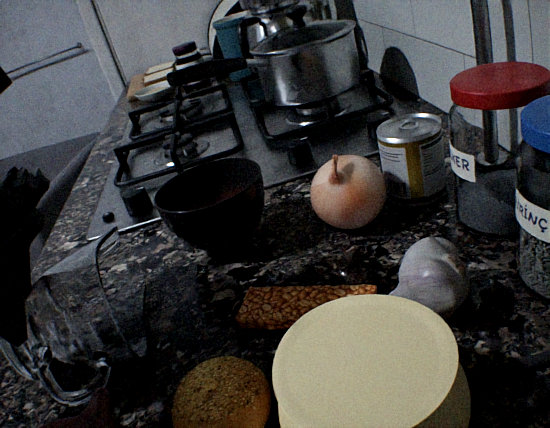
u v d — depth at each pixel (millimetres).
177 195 559
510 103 367
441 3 616
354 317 314
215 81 1281
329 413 259
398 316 303
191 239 495
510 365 313
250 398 320
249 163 543
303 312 399
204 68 674
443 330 283
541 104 329
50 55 2159
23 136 2370
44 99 2304
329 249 491
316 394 272
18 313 374
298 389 278
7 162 1942
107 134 1100
